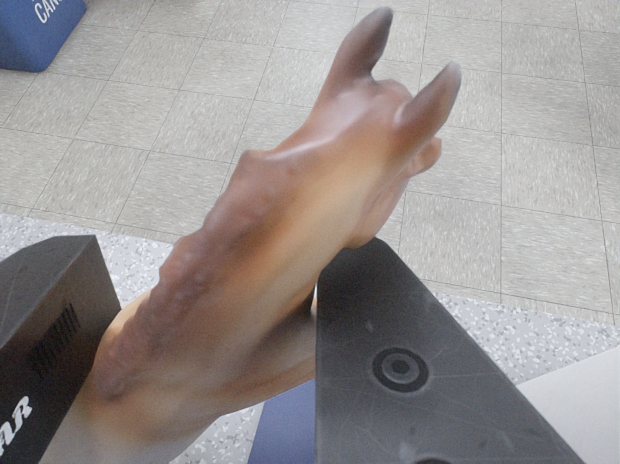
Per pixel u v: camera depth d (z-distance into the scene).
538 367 0.285
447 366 0.065
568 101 1.584
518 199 1.395
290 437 0.267
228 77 1.709
